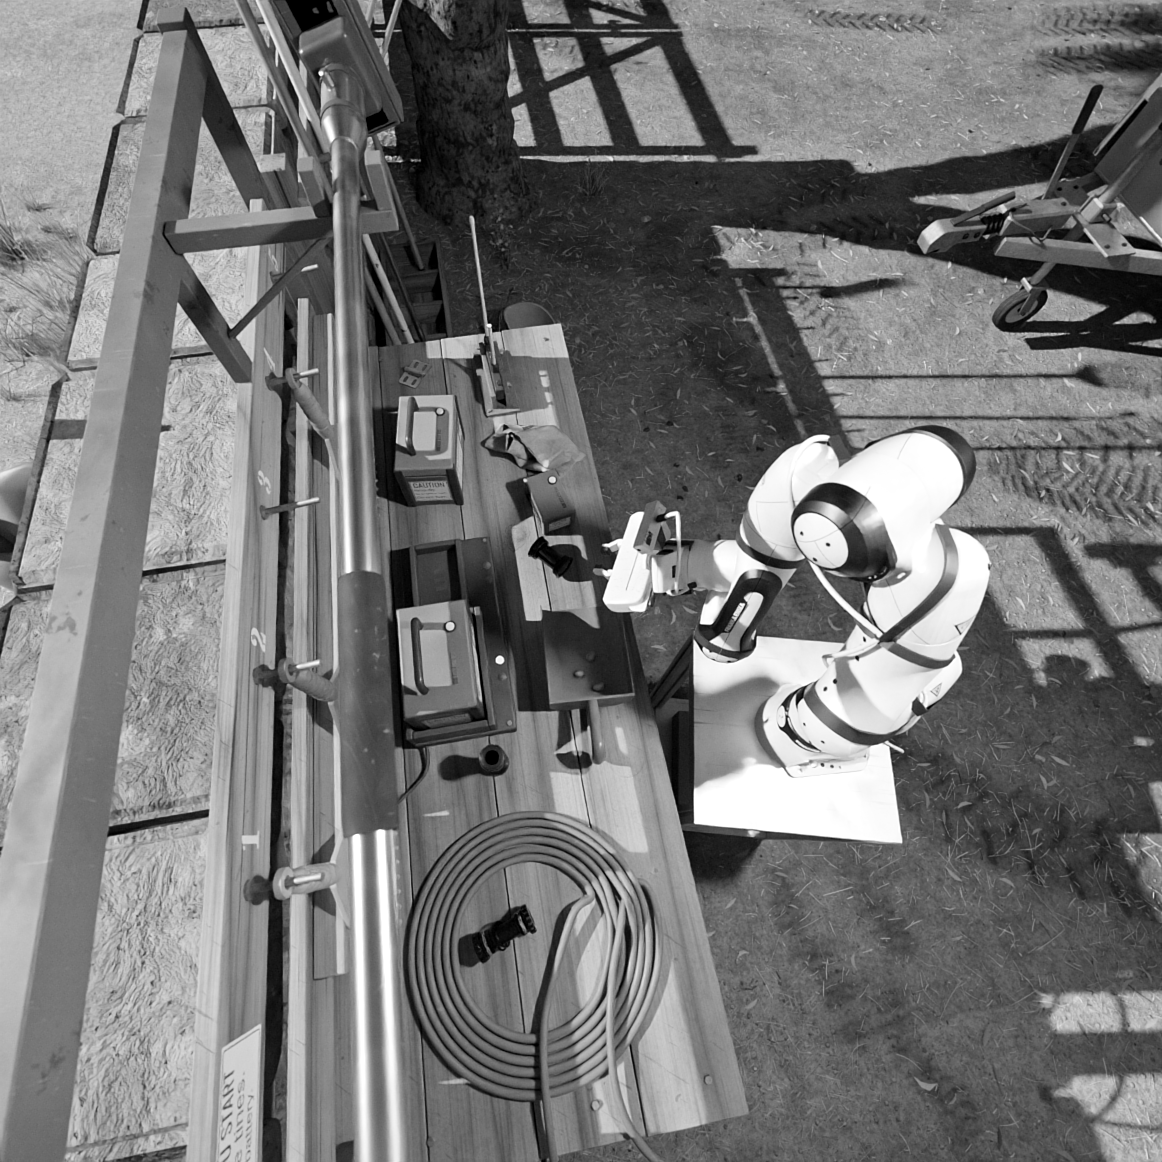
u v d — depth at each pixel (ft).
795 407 7.947
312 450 3.435
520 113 10.733
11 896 1.195
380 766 1.245
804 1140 4.809
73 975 1.234
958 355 8.347
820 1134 4.824
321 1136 2.232
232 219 2.107
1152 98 6.628
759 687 3.811
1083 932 5.425
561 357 4.543
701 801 3.523
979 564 1.912
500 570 3.792
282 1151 2.628
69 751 1.316
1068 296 8.845
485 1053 2.756
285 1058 2.761
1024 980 5.267
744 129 10.558
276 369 3.046
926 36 11.890
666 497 7.345
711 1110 2.674
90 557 1.512
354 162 2.129
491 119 8.256
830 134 10.503
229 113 2.913
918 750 6.094
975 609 2.009
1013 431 7.781
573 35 11.841
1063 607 6.756
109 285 3.972
